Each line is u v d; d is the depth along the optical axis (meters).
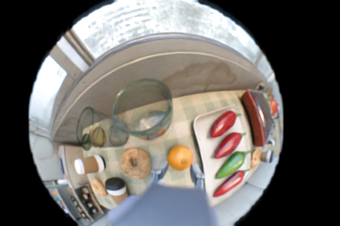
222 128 0.137
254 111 0.093
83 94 0.110
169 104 0.214
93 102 0.151
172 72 0.133
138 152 0.165
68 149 0.371
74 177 0.286
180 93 0.216
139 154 0.161
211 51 0.072
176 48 0.081
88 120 0.225
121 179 0.160
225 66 0.094
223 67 0.100
